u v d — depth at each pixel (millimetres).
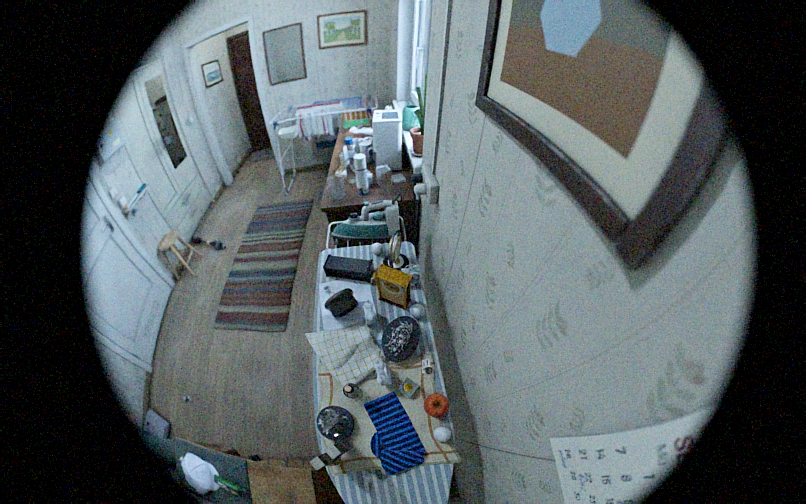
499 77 286
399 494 368
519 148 299
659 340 115
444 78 541
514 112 275
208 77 1703
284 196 2442
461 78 441
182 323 1327
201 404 965
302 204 2337
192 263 1740
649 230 117
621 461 107
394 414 513
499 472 392
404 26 1222
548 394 264
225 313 1463
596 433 162
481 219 466
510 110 283
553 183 244
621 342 157
